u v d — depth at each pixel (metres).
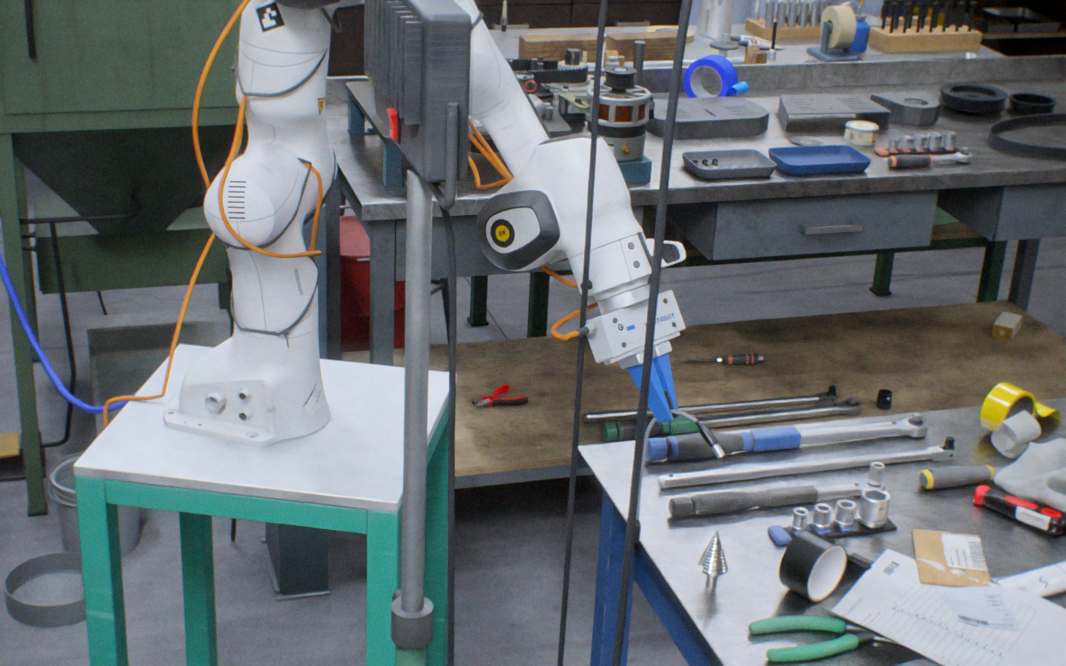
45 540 3.391
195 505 2.014
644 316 1.740
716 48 4.073
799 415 3.495
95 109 3.153
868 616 1.731
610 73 3.018
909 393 3.661
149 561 3.334
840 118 3.584
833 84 3.839
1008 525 1.947
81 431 3.853
